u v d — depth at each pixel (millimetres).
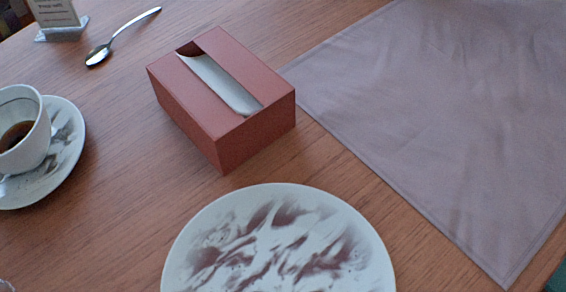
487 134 457
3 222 408
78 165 446
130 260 387
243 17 571
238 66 437
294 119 456
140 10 589
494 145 448
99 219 411
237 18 570
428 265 380
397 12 571
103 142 462
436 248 388
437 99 485
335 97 488
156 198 423
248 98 436
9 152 373
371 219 407
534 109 476
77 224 408
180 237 377
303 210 397
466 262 379
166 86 424
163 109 486
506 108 477
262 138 438
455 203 412
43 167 436
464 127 462
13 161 385
